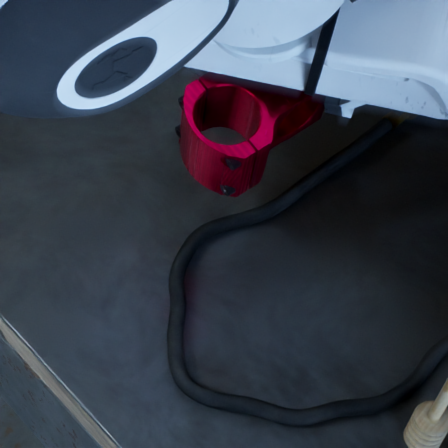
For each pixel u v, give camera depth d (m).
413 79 0.545
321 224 0.700
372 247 0.693
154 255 0.685
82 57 0.388
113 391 0.639
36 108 0.412
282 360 0.652
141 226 0.695
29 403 0.730
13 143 0.723
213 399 0.629
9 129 0.729
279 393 0.642
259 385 0.644
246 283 0.677
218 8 0.411
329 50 0.525
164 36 0.404
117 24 0.380
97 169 0.715
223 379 0.645
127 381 0.642
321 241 0.694
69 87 0.403
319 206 0.707
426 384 0.648
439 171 0.724
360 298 0.675
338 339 0.660
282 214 0.703
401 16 0.521
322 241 0.694
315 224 0.700
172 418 0.632
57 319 0.661
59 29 0.378
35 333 0.656
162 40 0.405
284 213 0.704
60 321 0.660
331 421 0.634
